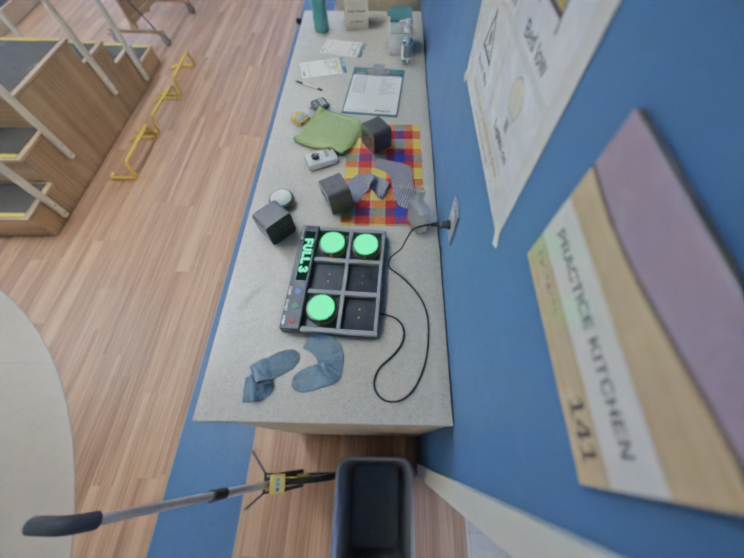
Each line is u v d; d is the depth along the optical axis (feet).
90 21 11.377
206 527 4.566
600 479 0.775
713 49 0.546
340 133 4.051
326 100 4.368
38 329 5.970
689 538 0.575
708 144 0.552
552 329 1.008
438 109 3.575
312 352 2.778
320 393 2.628
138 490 4.778
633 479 0.672
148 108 9.051
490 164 1.710
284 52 10.397
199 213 7.261
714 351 0.511
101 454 5.002
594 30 0.856
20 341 5.861
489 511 1.538
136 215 7.239
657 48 0.660
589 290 0.828
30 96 6.394
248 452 5.008
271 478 3.682
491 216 1.698
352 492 4.721
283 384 2.663
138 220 7.171
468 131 2.215
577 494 0.909
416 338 2.846
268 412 2.561
